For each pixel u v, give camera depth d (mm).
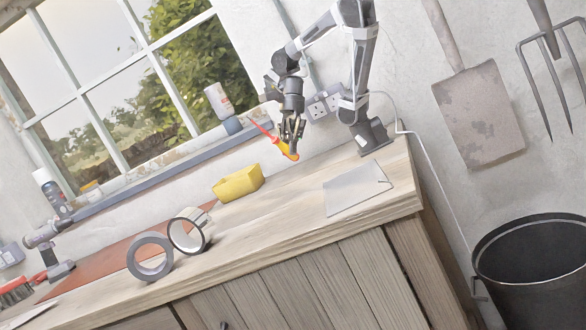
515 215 1443
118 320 1115
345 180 1071
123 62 1777
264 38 1427
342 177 1107
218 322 1029
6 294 1616
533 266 1431
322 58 1411
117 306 1051
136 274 1042
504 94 1250
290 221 991
